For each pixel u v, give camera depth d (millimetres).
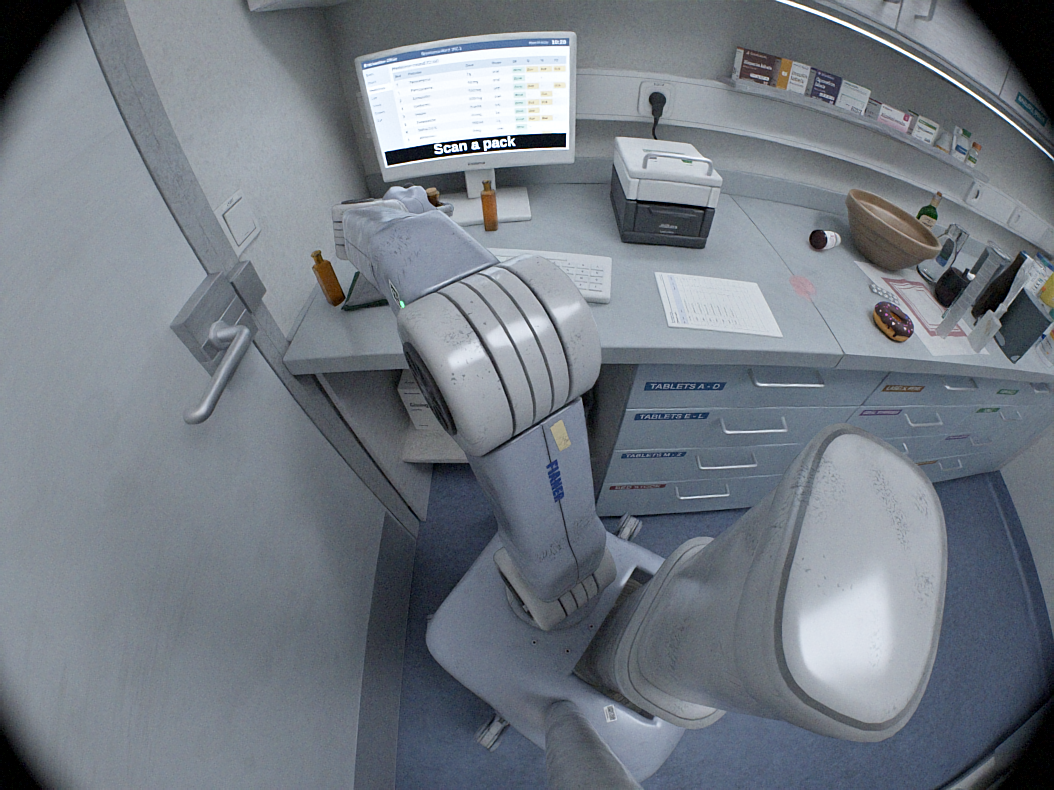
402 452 1136
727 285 629
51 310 188
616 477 975
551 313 193
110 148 210
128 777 174
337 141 713
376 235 250
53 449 197
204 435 410
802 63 560
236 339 381
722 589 175
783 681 98
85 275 221
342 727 644
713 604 176
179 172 316
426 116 635
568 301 196
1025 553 855
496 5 555
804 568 118
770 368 617
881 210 713
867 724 80
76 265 208
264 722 424
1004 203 583
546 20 583
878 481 132
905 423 753
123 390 283
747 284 631
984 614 832
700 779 790
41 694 126
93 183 204
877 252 658
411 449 1145
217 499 427
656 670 236
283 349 591
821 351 535
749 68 562
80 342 225
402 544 1152
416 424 1163
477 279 201
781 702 96
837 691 89
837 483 135
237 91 382
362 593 848
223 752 323
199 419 326
